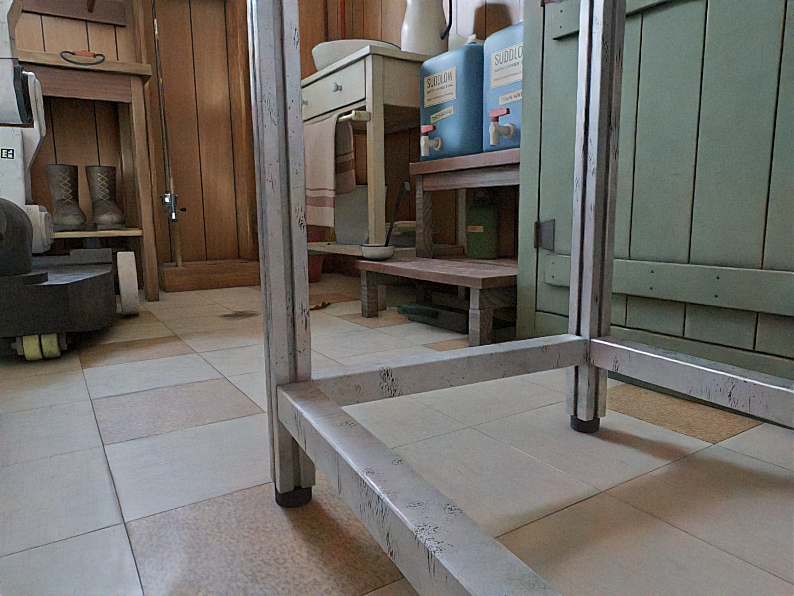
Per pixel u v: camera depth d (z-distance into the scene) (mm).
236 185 2596
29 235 1224
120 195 2356
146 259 1987
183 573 484
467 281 1224
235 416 859
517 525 552
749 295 799
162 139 2416
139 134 1924
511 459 699
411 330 1470
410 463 691
